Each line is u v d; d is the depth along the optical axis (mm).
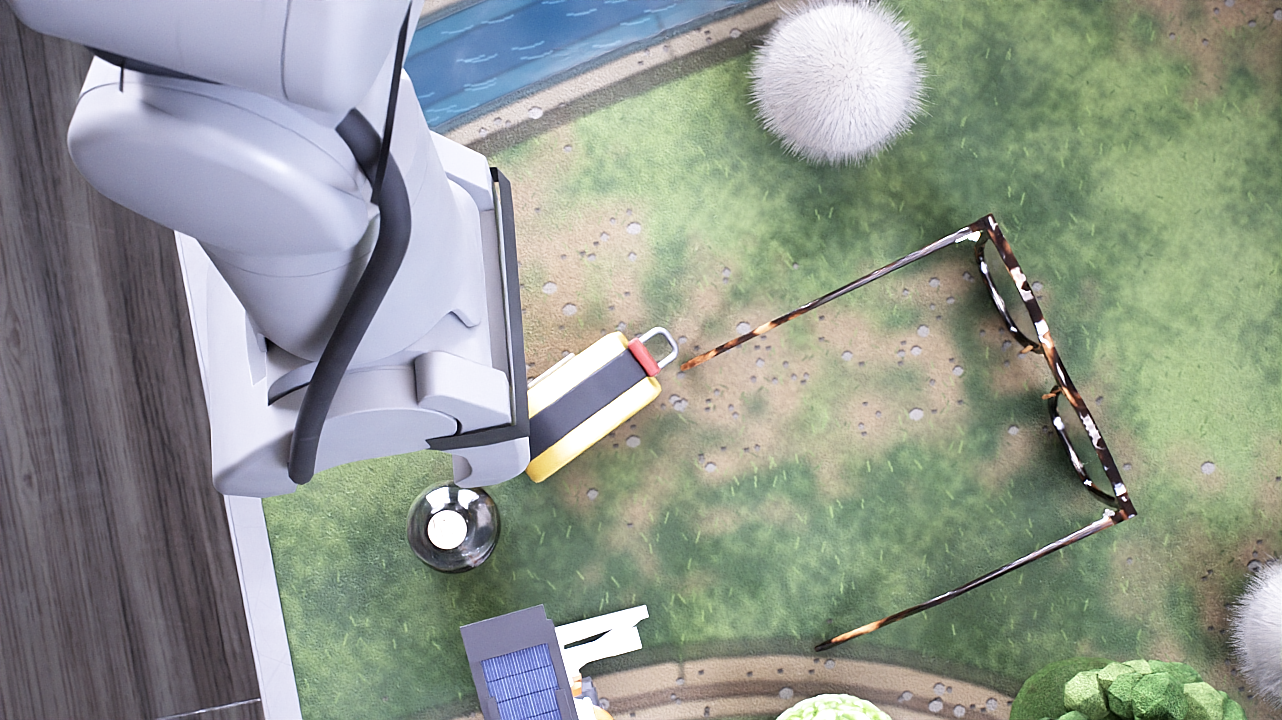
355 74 390
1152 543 936
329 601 924
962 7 946
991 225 897
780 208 939
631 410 869
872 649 930
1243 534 937
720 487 932
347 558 926
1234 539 937
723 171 939
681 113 940
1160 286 942
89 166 455
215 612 1814
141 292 1826
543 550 928
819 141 900
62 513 1814
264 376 613
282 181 437
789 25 897
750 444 933
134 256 1827
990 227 897
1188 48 948
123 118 433
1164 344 941
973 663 931
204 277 929
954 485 935
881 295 938
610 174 937
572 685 850
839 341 937
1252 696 934
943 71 944
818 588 931
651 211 937
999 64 945
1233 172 945
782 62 893
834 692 929
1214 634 935
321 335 541
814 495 933
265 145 433
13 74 1832
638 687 926
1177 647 934
